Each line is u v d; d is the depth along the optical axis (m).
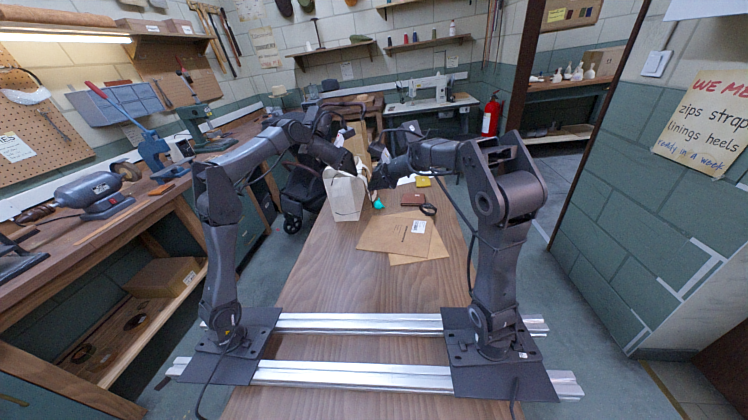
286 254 2.039
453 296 0.673
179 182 1.433
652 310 0.972
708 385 0.984
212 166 0.442
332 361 0.573
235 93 2.761
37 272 0.853
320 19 2.668
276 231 2.348
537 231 1.854
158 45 1.889
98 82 1.520
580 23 2.462
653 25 0.902
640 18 0.936
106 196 1.171
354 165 0.763
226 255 0.507
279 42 2.834
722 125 0.720
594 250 1.263
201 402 1.190
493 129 2.380
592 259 1.281
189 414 1.154
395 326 0.583
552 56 2.661
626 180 1.053
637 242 1.020
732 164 0.707
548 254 1.655
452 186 2.600
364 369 0.513
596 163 1.213
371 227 0.982
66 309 1.319
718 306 0.849
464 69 2.813
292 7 2.577
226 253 0.506
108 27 1.469
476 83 2.886
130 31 1.529
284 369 0.542
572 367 1.099
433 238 0.877
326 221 1.074
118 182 1.209
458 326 0.556
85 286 1.401
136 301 1.496
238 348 0.576
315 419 0.484
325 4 2.586
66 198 1.041
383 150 0.639
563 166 2.628
